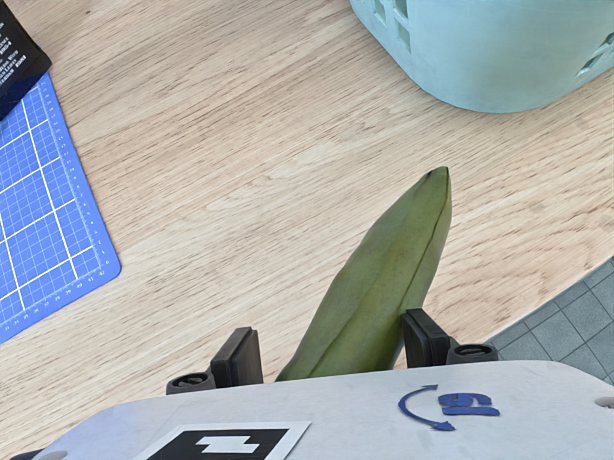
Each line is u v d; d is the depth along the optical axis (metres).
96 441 0.070
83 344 0.344
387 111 0.395
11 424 0.324
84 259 0.369
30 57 0.429
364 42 0.428
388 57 0.418
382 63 0.416
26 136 0.427
